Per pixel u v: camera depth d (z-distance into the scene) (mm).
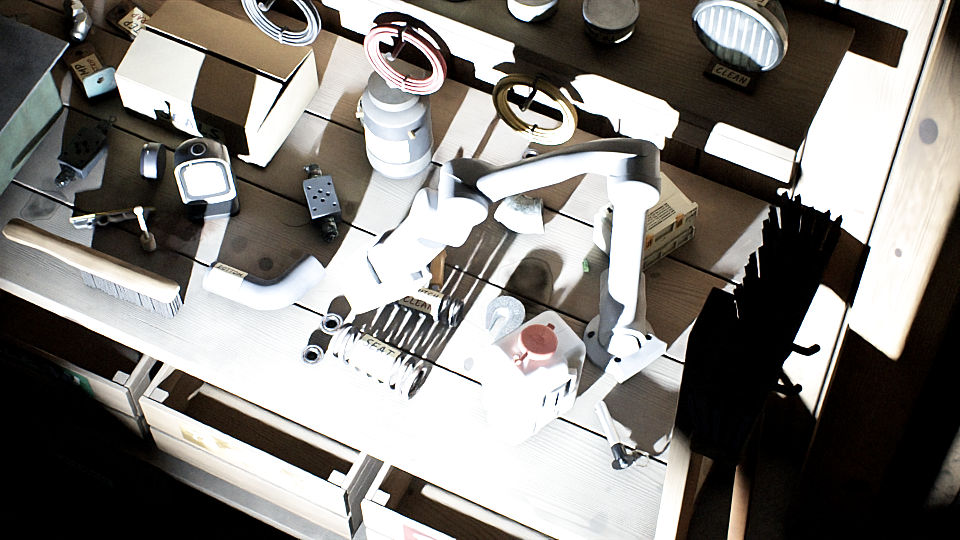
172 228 2834
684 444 2177
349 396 2679
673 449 2202
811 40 2450
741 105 2396
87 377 3074
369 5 2536
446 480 2614
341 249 2811
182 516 3463
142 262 2803
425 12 2487
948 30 2171
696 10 2337
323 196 2826
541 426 2622
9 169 2841
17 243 2824
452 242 2432
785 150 2363
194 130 2888
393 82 2601
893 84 2519
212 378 2717
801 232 1949
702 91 2408
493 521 3118
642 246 2458
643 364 2685
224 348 2723
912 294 2650
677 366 2697
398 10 2513
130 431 3203
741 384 1855
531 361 2507
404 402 2672
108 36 3033
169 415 3036
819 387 3279
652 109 2427
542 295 2763
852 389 2945
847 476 3192
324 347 2722
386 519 2951
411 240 2454
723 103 2398
